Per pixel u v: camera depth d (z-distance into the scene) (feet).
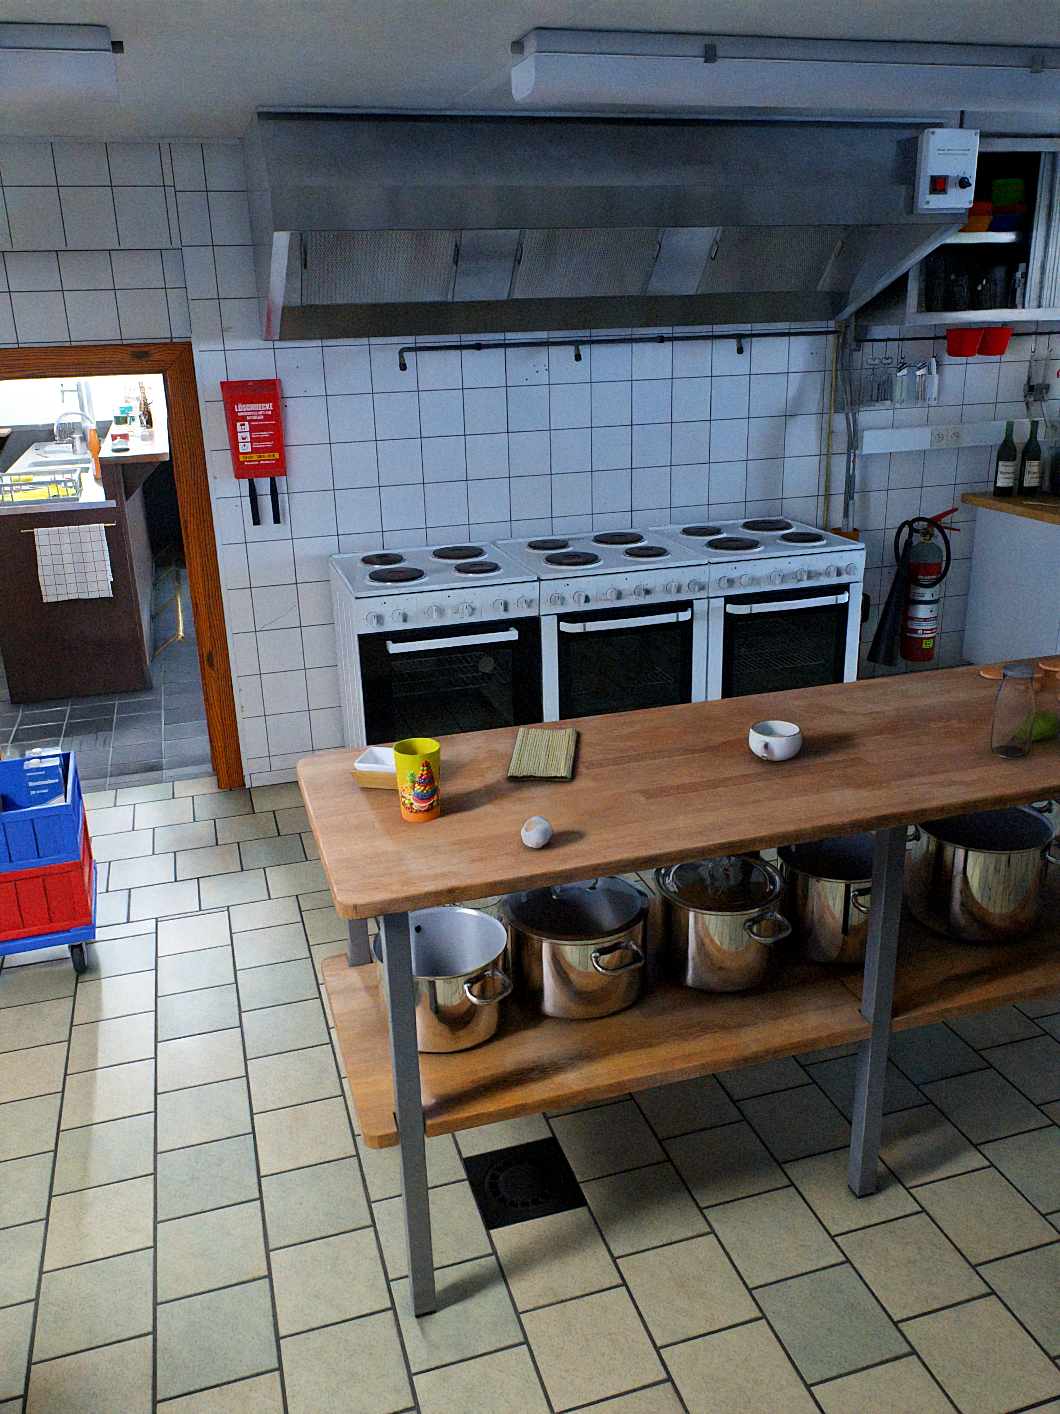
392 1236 7.213
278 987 9.901
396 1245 7.142
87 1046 9.178
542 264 12.440
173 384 12.470
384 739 12.192
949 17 7.528
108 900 11.460
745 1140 7.945
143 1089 8.650
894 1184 7.513
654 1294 6.736
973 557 16.077
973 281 14.791
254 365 12.578
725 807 6.426
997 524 15.518
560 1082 6.498
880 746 7.225
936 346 14.943
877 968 6.825
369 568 12.730
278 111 10.056
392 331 12.559
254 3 6.683
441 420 13.362
